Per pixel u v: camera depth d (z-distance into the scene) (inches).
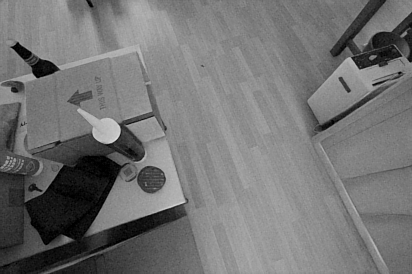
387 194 37.06
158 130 22.27
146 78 26.10
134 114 18.73
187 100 59.06
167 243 20.38
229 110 57.98
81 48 65.63
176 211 48.85
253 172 52.04
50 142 17.84
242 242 46.55
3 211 19.46
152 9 71.52
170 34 67.53
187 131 55.82
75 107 19.02
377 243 43.09
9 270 44.50
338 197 49.88
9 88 27.03
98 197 21.29
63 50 65.37
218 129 56.02
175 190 22.56
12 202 20.62
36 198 20.87
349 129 41.18
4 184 20.30
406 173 32.41
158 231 18.62
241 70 62.62
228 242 46.56
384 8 72.11
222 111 57.87
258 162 52.91
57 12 71.17
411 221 34.02
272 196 50.02
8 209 20.01
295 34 67.67
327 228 47.49
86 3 72.65
